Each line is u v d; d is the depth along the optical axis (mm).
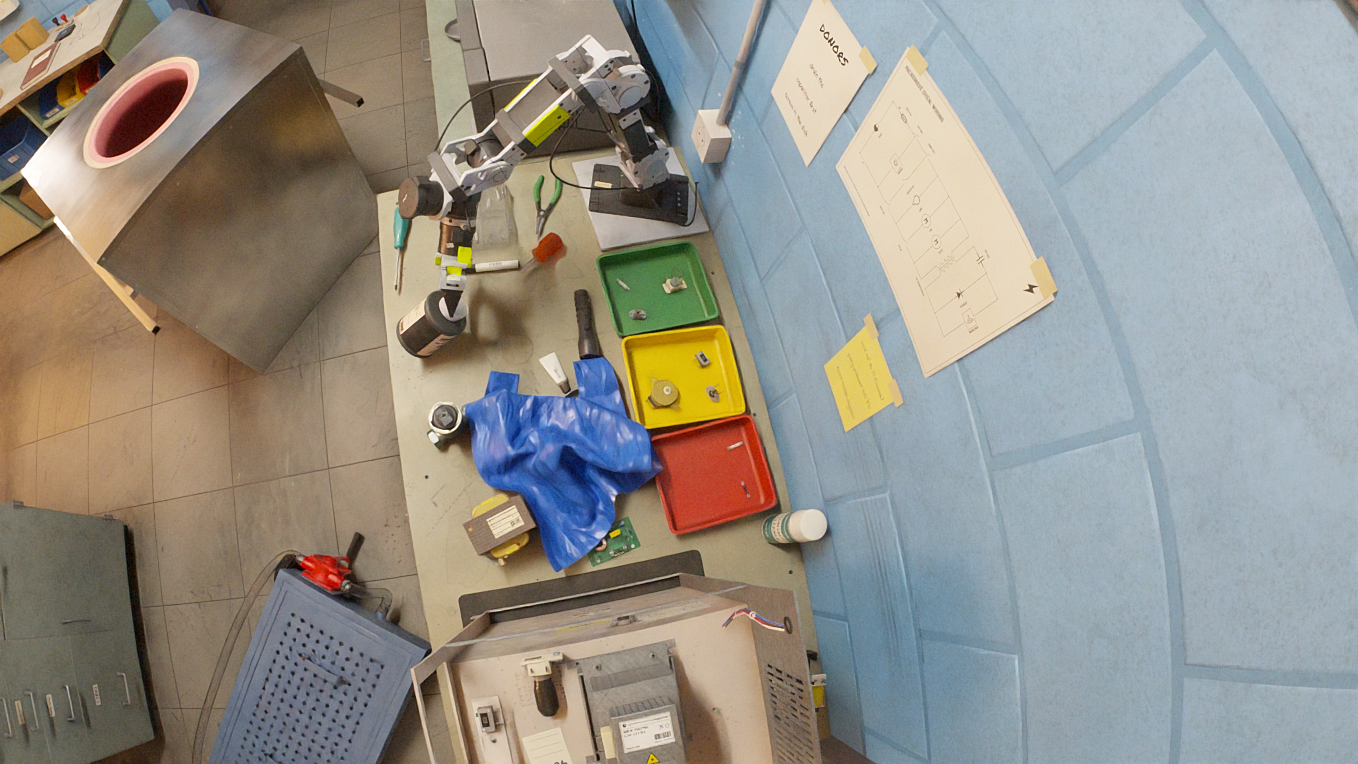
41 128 1451
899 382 584
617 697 480
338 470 1793
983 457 457
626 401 1011
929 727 566
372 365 1872
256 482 1785
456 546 956
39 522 1226
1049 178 298
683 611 642
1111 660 286
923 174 447
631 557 951
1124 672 270
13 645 999
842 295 672
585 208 1100
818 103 587
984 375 437
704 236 1086
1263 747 117
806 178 680
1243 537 167
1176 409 224
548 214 1097
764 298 923
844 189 599
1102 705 289
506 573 946
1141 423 259
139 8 1435
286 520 1756
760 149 787
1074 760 311
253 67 1093
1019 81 288
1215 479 193
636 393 1011
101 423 1833
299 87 1203
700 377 1017
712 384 1015
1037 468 379
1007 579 431
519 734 557
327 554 1732
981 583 472
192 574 1710
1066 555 347
